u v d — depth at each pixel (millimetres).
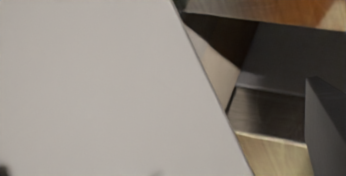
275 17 545
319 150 121
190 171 323
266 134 682
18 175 231
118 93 270
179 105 307
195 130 322
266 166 720
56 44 238
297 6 528
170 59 297
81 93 252
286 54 716
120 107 272
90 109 257
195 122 321
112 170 273
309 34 720
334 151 113
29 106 231
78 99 251
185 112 312
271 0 532
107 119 266
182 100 309
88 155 260
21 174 232
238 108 701
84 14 247
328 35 714
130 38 271
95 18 253
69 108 248
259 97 701
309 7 524
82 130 255
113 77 266
